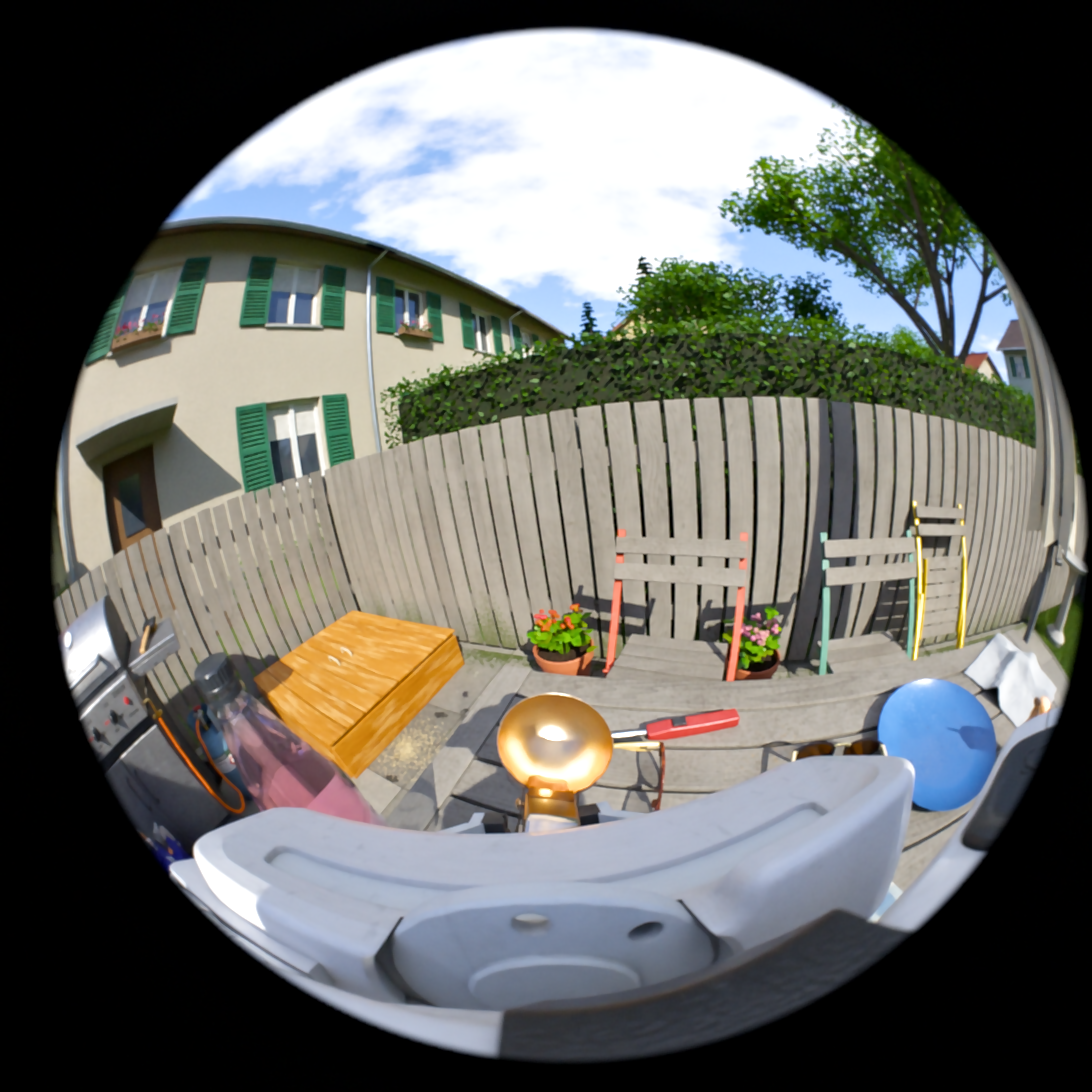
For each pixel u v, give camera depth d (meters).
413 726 1.385
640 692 0.529
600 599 1.621
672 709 0.481
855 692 0.385
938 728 0.222
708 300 6.996
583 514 1.506
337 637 1.775
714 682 0.515
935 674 0.318
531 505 1.571
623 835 0.072
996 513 0.680
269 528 1.608
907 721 0.275
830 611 1.259
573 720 0.175
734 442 1.202
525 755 0.162
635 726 0.459
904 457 0.921
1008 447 0.517
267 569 1.588
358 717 1.126
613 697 0.528
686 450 1.277
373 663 1.511
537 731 0.173
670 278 6.850
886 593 1.123
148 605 0.691
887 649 0.729
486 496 1.637
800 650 1.366
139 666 0.335
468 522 1.718
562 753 0.168
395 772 1.101
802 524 1.204
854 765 0.056
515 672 0.622
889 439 0.932
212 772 0.666
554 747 0.171
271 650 1.552
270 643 1.567
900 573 0.709
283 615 1.684
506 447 1.515
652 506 1.399
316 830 0.056
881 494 1.021
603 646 1.706
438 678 1.649
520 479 1.546
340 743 1.006
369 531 2.008
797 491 1.172
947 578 0.834
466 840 0.073
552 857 0.063
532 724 0.173
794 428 1.097
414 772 1.114
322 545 2.036
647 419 1.287
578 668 1.464
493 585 1.796
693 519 1.358
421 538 1.861
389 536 1.953
